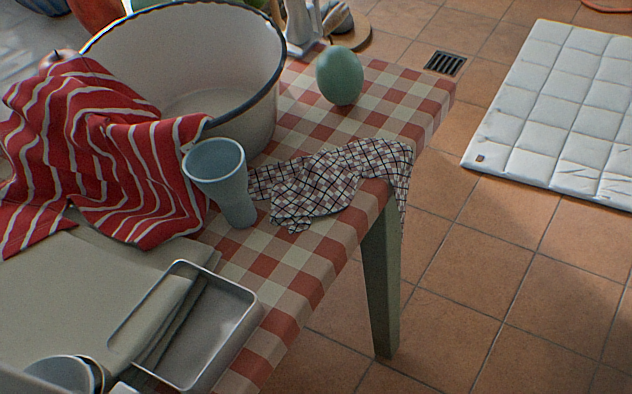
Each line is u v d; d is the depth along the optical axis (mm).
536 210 1423
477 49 1797
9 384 177
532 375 1180
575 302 1271
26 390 185
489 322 1255
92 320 374
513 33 1833
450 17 1902
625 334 1220
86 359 336
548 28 1787
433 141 1579
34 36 605
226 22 480
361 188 459
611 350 1202
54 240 416
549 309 1264
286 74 546
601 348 1205
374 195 455
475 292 1299
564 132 1540
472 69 1744
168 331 382
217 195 383
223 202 397
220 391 368
